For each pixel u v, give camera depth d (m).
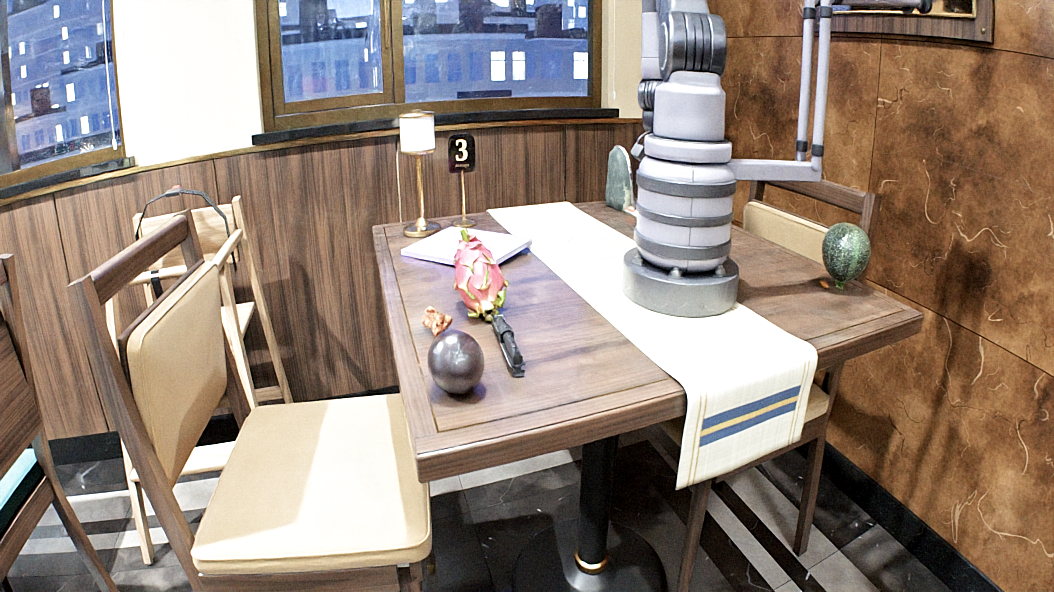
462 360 0.571
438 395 0.601
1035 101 0.803
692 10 0.741
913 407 1.247
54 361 1.461
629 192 1.363
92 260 1.438
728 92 1.888
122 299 1.515
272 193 1.618
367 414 1.082
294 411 1.087
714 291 0.767
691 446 0.623
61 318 1.438
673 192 0.747
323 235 1.720
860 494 1.435
